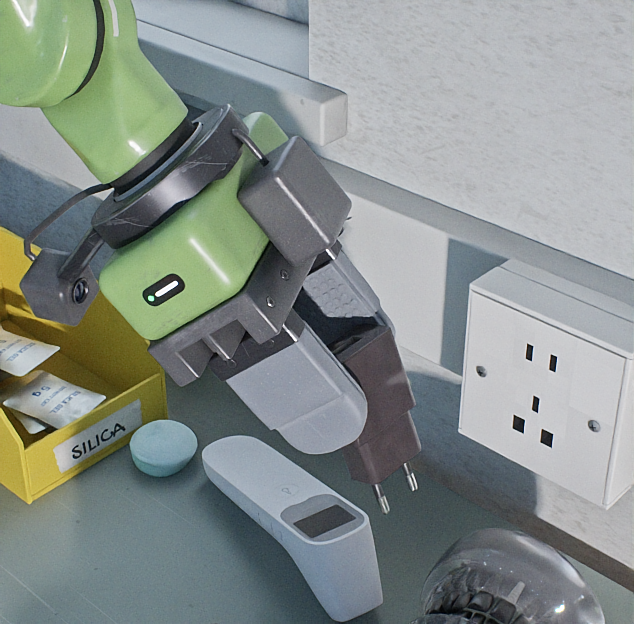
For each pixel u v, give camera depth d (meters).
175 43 0.719
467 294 0.618
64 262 0.530
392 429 0.498
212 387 0.775
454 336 0.636
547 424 0.564
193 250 0.423
